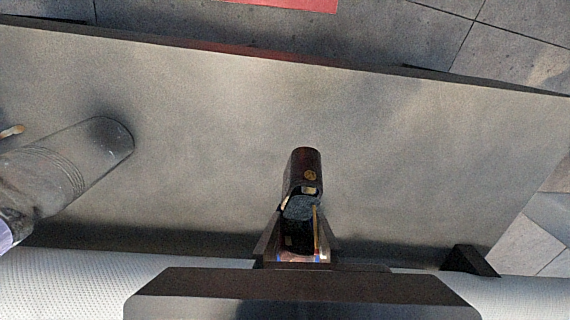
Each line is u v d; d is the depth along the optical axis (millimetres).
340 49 845
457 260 474
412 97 333
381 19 803
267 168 383
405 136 362
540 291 410
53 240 448
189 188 399
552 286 425
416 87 326
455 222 454
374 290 69
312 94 327
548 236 1352
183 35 810
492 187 415
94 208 414
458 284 403
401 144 369
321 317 63
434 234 468
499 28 833
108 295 325
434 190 415
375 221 447
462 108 343
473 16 806
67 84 312
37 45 289
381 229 458
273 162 378
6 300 309
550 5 796
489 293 394
